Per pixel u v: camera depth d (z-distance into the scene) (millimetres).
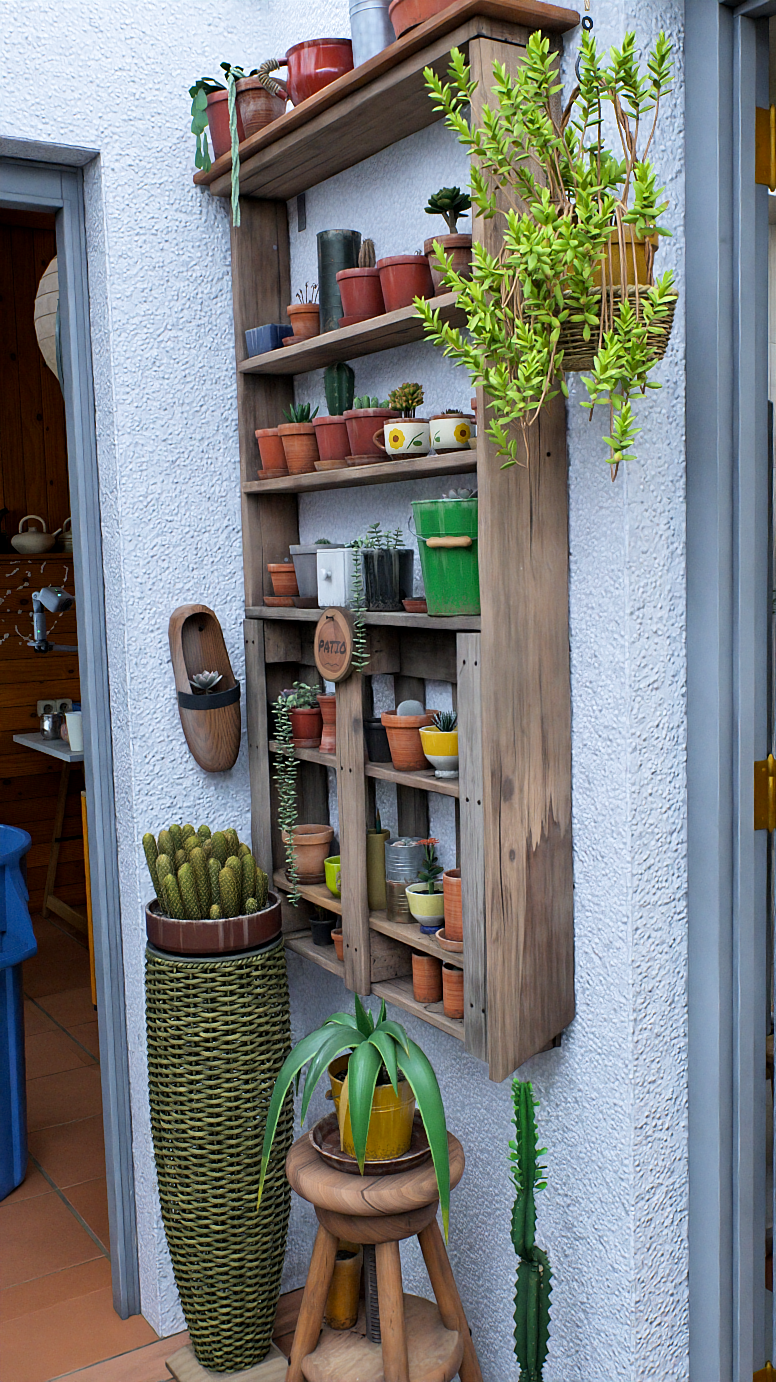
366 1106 1699
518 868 1663
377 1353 1806
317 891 2152
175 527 2226
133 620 2196
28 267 5153
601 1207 1728
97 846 2290
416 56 1641
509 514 1614
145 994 2107
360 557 1955
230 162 2081
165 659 2233
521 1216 1672
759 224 1585
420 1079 1707
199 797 2288
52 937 4852
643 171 1234
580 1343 1791
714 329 1565
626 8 1523
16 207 2169
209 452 2248
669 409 1606
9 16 2014
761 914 1680
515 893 1664
